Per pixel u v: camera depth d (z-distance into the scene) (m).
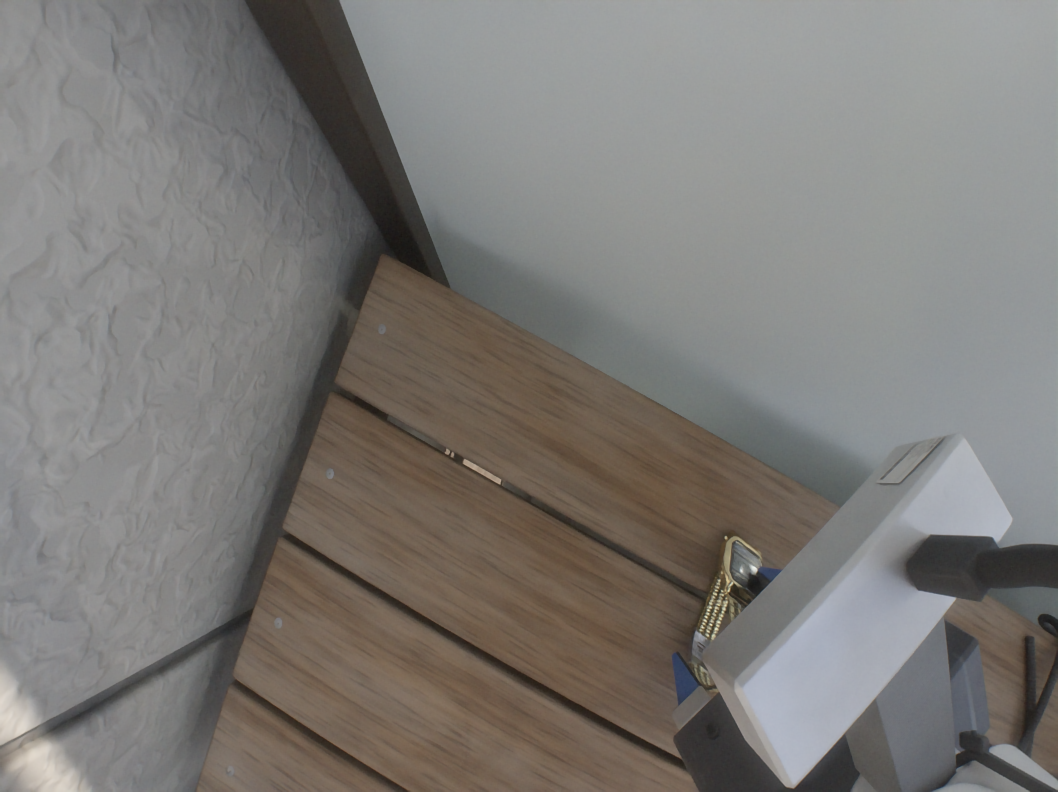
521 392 0.284
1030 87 0.074
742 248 0.174
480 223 0.279
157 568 0.213
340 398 0.283
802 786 0.147
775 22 0.096
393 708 0.263
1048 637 0.267
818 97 0.106
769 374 0.260
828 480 0.379
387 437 0.280
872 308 0.162
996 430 0.180
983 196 0.100
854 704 0.090
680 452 0.280
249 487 0.277
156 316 0.170
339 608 0.269
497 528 0.275
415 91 0.189
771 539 0.275
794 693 0.092
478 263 0.346
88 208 0.130
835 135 0.112
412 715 0.263
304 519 0.275
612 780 0.259
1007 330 0.130
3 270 0.110
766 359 0.245
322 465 0.278
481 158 0.212
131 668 0.212
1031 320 0.121
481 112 0.181
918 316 0.151
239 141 0.183
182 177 0.162
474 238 0.306
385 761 0.259
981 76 0.079
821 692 0.091
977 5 0.070
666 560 0.273
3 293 0.111
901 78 0.090
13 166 0.104
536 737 0.262
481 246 0.312
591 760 0.260
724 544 0.261
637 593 0.271
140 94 0.135
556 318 0.371
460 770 0.259
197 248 0.180
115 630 0.194
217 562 0.265
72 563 0.161
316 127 0.231
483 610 0.270
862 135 0.107
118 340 0.156
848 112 0.104
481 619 0.269
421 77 0.179
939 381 0.175
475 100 0.176
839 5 0.085
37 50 0.100
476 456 0.279
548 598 0.270
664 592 0.271
